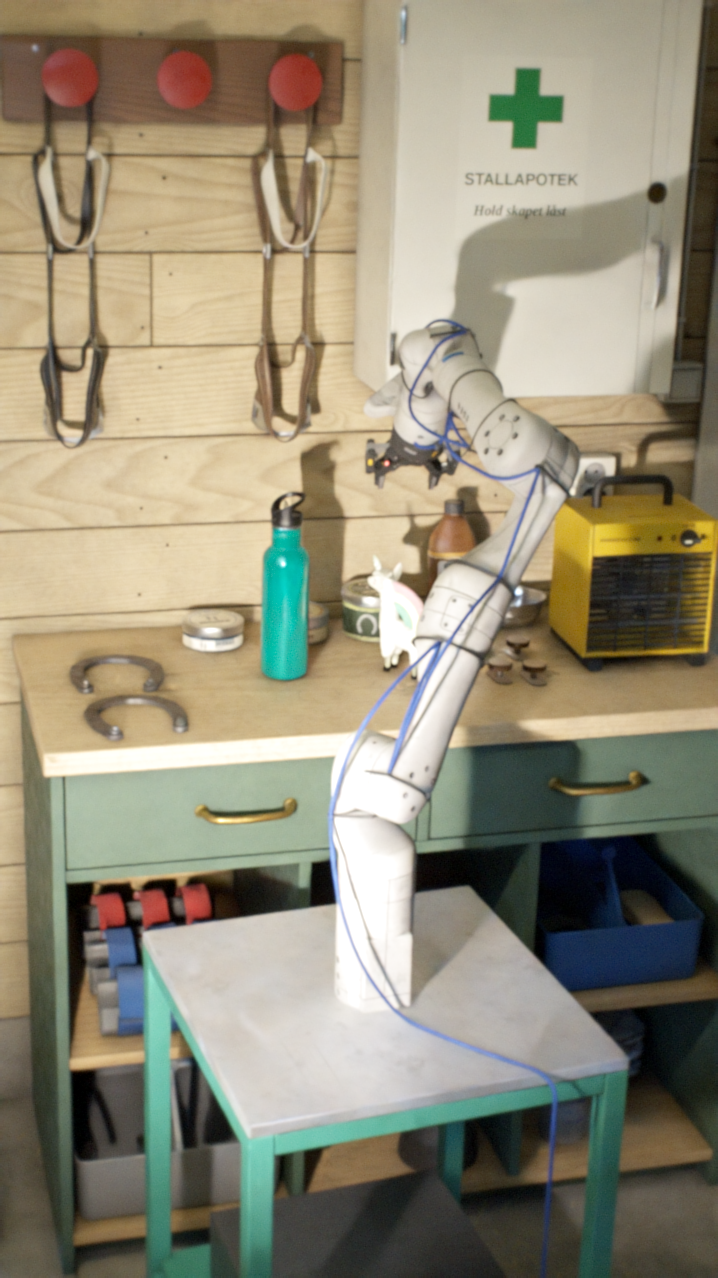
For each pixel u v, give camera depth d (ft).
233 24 9.208
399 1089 6.793
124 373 9.617
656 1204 10.017
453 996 7.442
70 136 9.179
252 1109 6.642
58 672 9.357
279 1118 6.594
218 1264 8.059
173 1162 9.347
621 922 9.711
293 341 9.791
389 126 8.998
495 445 7.261
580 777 9.161
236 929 7.922
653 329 9.522
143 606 10.041
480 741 8.885
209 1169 9.419
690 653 9.730
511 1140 9.752
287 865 9.181
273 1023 7.204
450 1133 8.667
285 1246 7.911
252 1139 6.563
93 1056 8.982
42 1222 9.711
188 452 9.836
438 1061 6.981
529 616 10.169
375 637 9.937
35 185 9.143
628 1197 10.068
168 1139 8.134
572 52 8.960
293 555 9.133
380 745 7.062
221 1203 9.533
